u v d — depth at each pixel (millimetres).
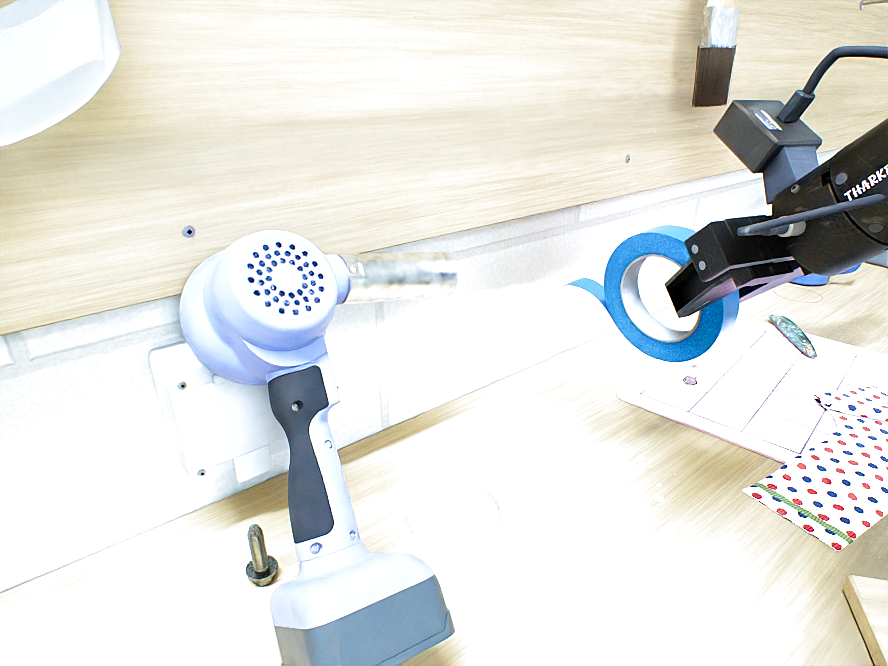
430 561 401
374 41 394
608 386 615
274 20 350
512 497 460
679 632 349
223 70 341
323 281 331
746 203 869
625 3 534
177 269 363
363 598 285
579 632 350
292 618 283
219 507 451
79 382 368
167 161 339
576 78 527
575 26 505
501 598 373
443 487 471
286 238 328
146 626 354
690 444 521
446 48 431
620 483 474
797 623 353
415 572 305
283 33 355
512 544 415
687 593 375
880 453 497
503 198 520
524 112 501
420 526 432
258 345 315
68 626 353
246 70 349
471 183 491
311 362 334
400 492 466
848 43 866
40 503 377
